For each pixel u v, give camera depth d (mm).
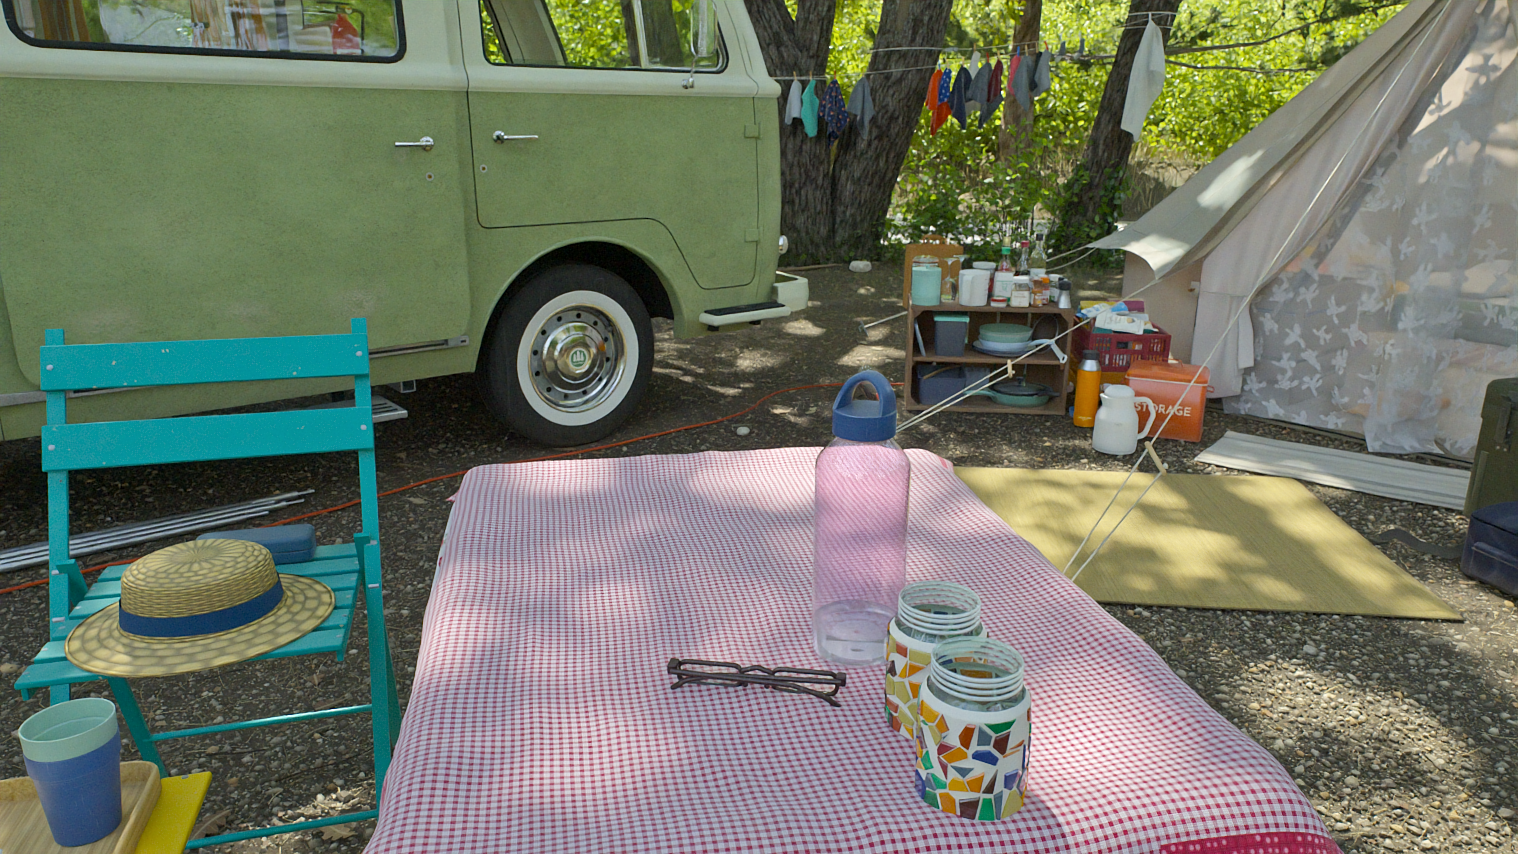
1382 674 2276
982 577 1025
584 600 979
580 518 1174
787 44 7889
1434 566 2811
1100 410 3697
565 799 695
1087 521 3067
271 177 2777
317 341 1628
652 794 702
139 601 1369
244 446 1581
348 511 3132
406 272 3056
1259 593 2618
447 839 650
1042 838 660
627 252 4039
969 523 1143
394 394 4419
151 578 1377
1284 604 2562
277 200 2797
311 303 2911
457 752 734
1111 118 7803
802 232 8113
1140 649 868
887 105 7931
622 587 1007
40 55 2425
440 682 825
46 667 1345
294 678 2220
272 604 1448
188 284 2712
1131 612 2521
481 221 3224
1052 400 4239
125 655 1354
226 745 1987
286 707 2108
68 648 1383
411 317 3099
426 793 689
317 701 2137
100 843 1020
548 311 3530
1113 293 6985
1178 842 671
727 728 779
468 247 3218
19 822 1051
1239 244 4030
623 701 814
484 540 1099
